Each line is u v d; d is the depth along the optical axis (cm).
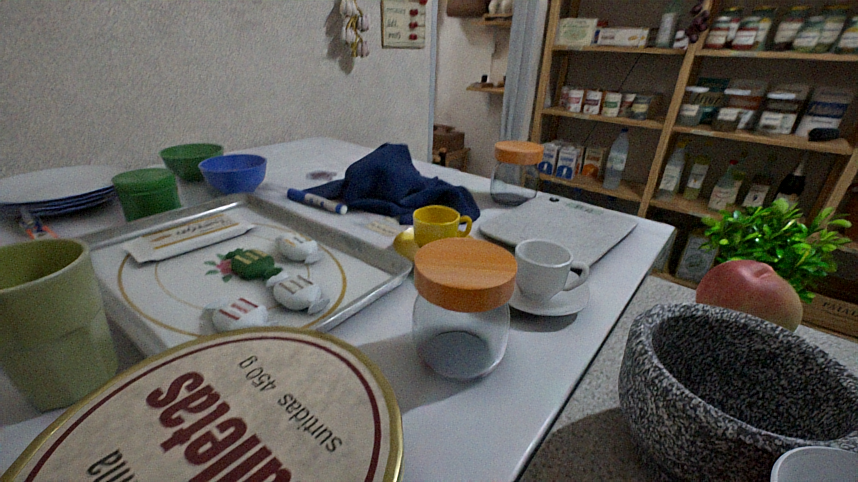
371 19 121.2
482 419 30.8
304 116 113.9
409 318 41.7
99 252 51.4
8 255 29.9
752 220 159.4
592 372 35.6
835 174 172.3
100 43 75.3
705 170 195.5
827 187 175.3
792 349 26.1
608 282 49.2
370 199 67.5
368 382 24.1
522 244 44.9
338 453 19.9
